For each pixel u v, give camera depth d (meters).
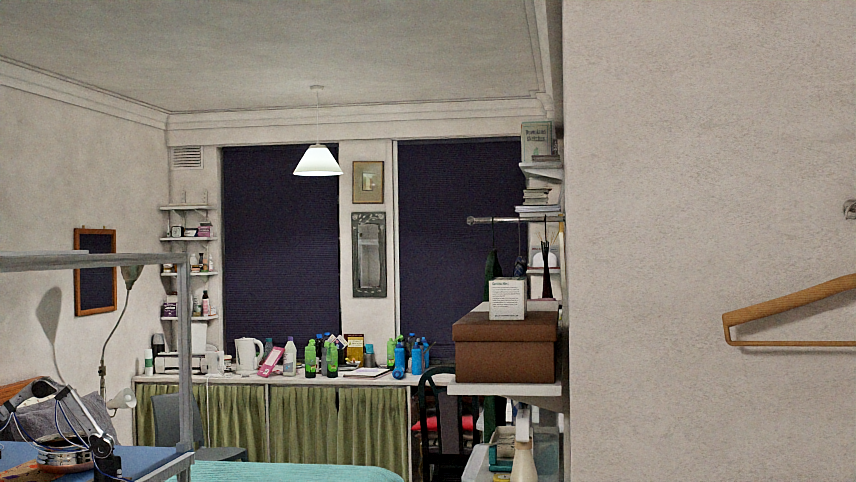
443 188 6.021
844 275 1.229
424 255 6.044
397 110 5.952
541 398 1.617
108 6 3.440
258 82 5.119
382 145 6.058
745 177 1.295
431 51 4.367
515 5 3.535
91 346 5.233
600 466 1.331
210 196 6.269
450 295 6.013
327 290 6.159
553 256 4.513
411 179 6.060
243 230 6.263
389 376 5.596
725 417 1.300
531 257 4.548
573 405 1.337
